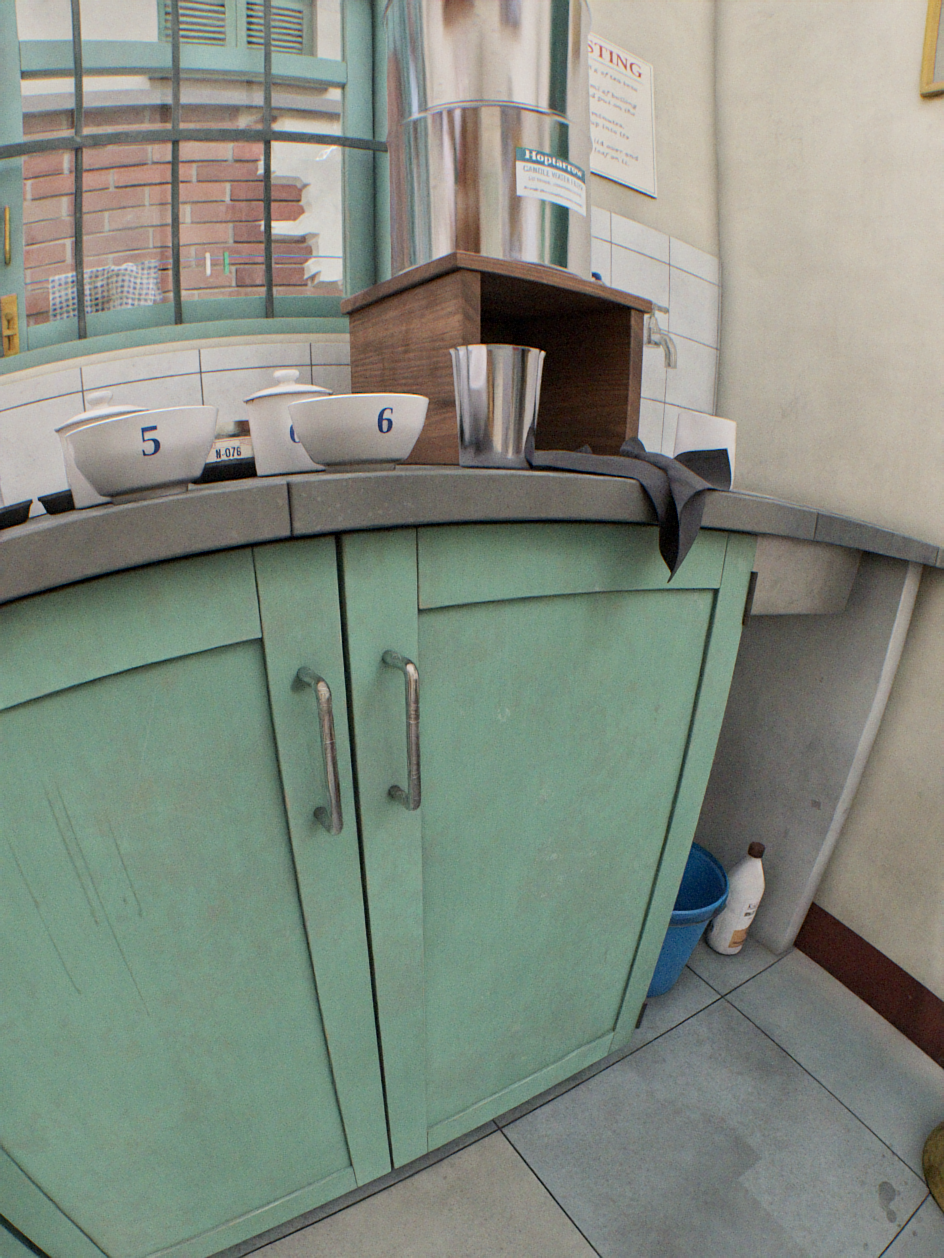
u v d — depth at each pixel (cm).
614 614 51.1
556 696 53.6
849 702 94.7
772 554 67.4
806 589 75.2
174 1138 61.8
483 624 45.6
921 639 82.6
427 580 40.6
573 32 19.3
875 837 106.0
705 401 91.3
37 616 29.5
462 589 42.3
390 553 38.1
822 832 110.1
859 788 105.5
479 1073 85.3
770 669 106.6
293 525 32.0
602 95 39.3
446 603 42.4
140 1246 70.0
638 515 42.4
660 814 72.1
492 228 38.8
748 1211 88.3
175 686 37.1
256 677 39.6
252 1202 76.3
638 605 51.7
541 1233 88.1
